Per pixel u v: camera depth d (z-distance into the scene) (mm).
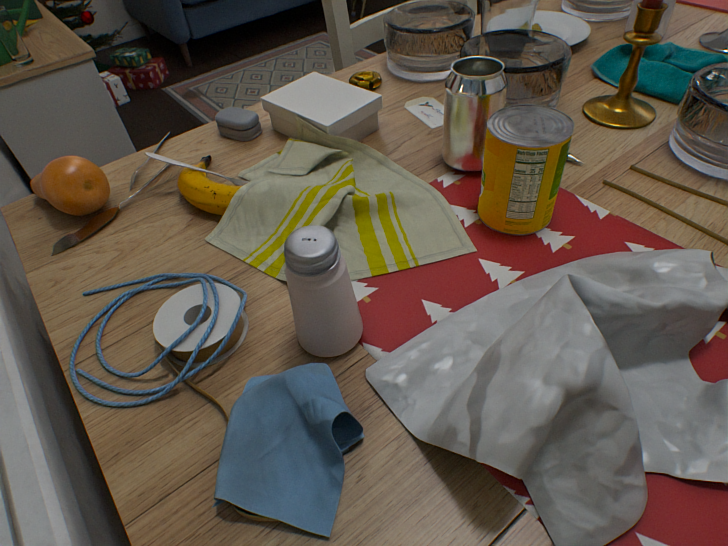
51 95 1538
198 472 337
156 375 397
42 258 516
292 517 304
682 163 542
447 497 312
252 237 509
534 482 307
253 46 2978
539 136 418
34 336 572
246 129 644
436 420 335
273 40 3022
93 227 541
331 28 931
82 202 531
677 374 356
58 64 1495
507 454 266
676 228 469
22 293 645
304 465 329
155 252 508
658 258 390
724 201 485
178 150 654
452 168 571
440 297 432
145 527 314
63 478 357
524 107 456
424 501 311
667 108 628
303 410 329
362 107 601
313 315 356
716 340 377
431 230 494
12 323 471
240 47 2984
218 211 527
